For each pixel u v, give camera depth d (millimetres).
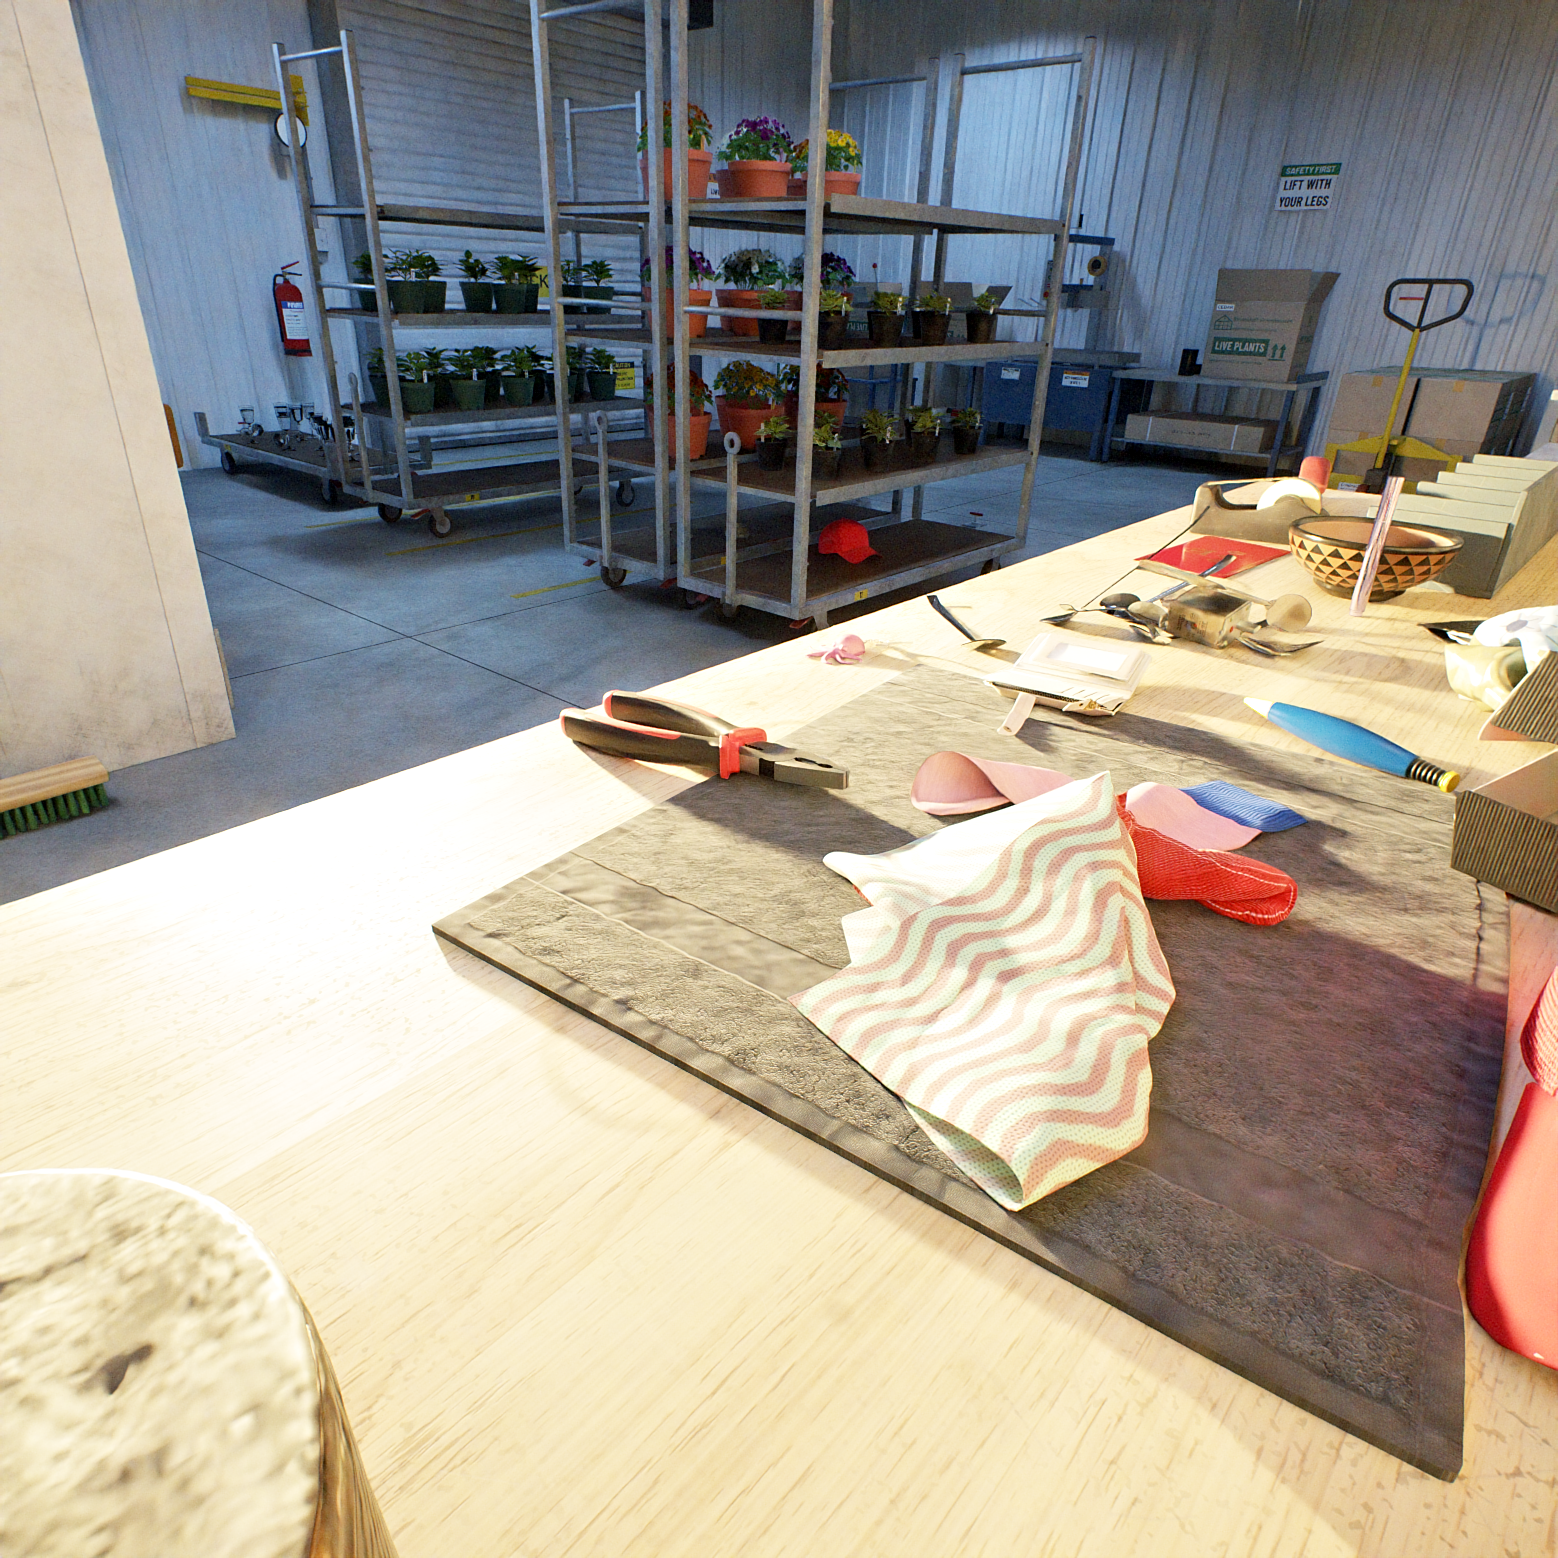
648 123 3150
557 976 429
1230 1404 279
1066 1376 284
